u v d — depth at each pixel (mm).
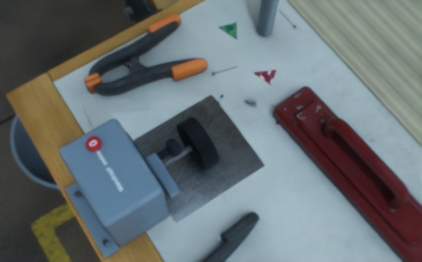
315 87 691
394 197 575
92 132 543
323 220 621
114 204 513
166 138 657
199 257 602
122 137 541
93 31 1782
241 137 659
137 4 778
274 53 711
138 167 528
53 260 1477
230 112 675
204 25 728
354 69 700
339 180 620
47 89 685
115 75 695
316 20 730
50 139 657
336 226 618
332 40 717
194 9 738
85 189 519
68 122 667
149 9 742
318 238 612
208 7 740
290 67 703
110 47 712
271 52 712
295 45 717
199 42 717
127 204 513
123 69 698
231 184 636
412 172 646
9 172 1579
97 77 669
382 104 682
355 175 611
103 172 526
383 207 597
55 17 1802
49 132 661
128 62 694
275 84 692
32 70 1719
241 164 645
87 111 673
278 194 633
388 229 595
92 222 612
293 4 740
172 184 561
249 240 610
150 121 669
